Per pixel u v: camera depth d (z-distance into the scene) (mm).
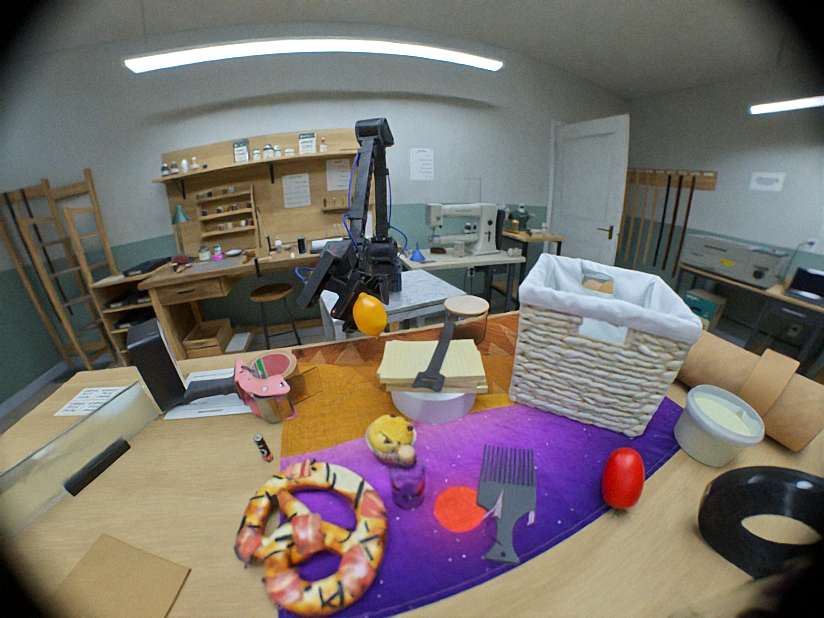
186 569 172
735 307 1808
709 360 336
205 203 1756
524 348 391
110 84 1152
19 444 245
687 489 226
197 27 1205
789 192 1242
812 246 1156
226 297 2104
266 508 242
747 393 263
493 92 2063
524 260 2043
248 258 1569
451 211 1939
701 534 168
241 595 165
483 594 177
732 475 155
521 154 2382
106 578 142
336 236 2034
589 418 357
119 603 129
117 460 271
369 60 1704
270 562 179
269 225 1995
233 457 322
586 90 2266
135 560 165
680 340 247
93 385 414
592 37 1465
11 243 1203
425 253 2165
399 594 181
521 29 1556
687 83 1699
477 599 174
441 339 472
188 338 1722
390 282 961
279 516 251
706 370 338
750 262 1316
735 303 1806
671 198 2321
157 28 1088
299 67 1584
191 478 276
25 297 1345
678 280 1965
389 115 1941
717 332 1996
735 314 1812
